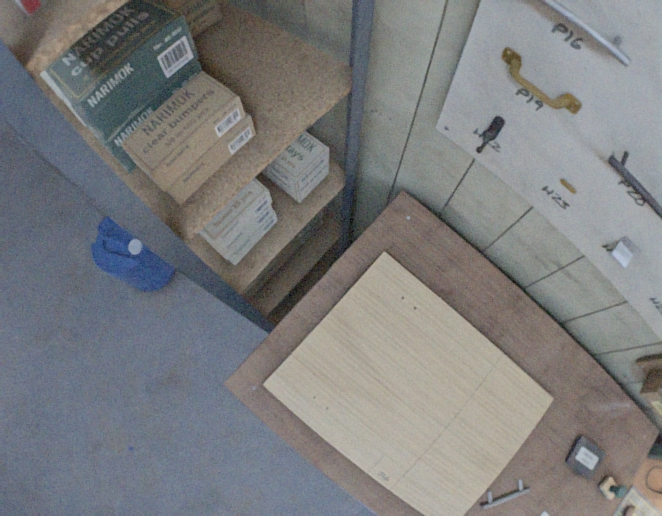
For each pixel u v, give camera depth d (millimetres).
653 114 303
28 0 195
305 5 633
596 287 641
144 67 463
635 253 471
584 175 464
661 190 361
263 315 1281
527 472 690
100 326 1779
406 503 683
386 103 727
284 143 597
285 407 747
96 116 451
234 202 786
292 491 1561
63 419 1627
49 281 1847
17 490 1465
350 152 847
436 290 813
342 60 708
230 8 702
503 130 530
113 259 1487
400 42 562
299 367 753
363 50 561
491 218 767
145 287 1733
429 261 831
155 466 1581
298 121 608
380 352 760
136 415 1654
